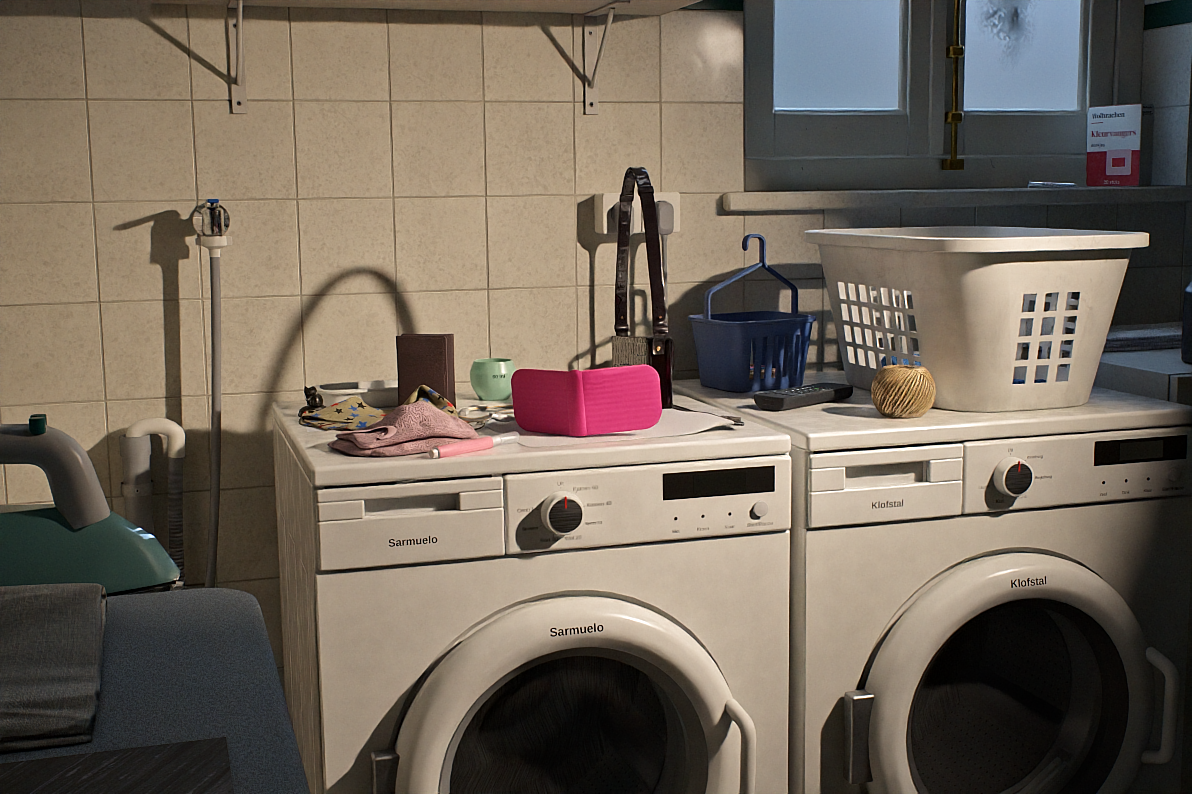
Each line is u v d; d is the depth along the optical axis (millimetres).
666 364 1931
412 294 2310
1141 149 2650
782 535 1835
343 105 2238
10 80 2095
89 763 727
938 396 1999
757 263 2241
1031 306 2649
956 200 2540
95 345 2178
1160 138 2774
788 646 1861
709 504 1793
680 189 2419
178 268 2199
